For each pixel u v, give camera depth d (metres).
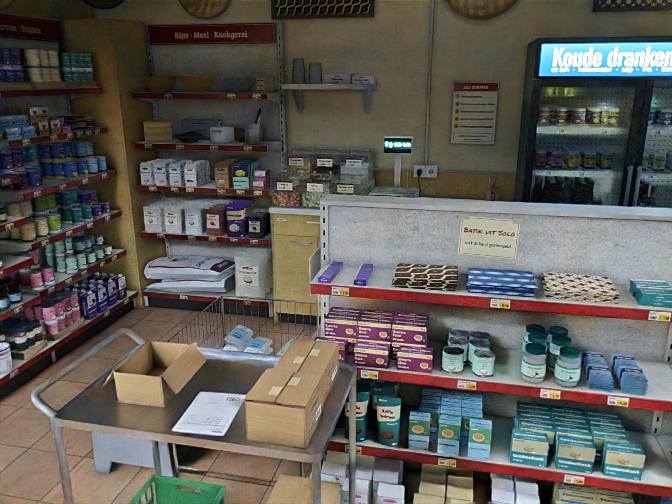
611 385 1.912
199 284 4.484
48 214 3.771
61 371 1.747
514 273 2.059
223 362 1.967
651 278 2.037
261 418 1.511
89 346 3.976
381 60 4.159
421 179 4.338
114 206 4.413
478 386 1.991
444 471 2.272
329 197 2.261
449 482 2.210
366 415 2.139
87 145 4.139
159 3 4.396
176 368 1.737
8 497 2.546
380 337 2.117
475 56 4.014
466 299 1.963
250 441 1.540
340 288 2.053
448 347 2.061
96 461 2.690
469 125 4.140
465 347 2.078
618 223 2.008
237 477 2.672
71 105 4.248
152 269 4.571
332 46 4.206
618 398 1.893
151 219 4.448
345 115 4.329
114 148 4.272
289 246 4.109
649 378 1.999
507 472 2.028
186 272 4.493
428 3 3.983
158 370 1.906
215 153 4.586
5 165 3.434
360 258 2.256
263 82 4.081
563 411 2.164
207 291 4.571
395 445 2.125
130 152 4.323
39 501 2.525
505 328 2.208
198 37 4.312
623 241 2.022
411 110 4.213
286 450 1.477
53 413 1.622
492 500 2.112
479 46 3.990
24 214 3.607
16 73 3.428
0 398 3.314
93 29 4.042
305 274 4.145
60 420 1.614
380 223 2.197
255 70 4.325
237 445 1.503
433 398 2.206
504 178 4.203
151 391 1.691
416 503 2.109
